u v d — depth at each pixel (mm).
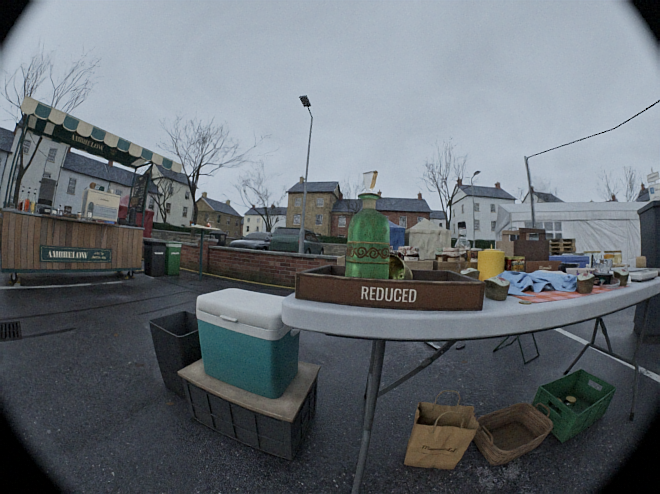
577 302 221
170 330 869
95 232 1933
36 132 896
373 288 340
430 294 313
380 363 466
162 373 722
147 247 3111
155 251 3157
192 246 4416
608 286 229
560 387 489
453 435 413
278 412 515
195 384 572
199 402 582
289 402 574
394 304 328
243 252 4093
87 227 1793
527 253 721
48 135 1136
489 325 263
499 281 340
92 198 1900
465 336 271
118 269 2340
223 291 809
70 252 1497
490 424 518
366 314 310
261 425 524
